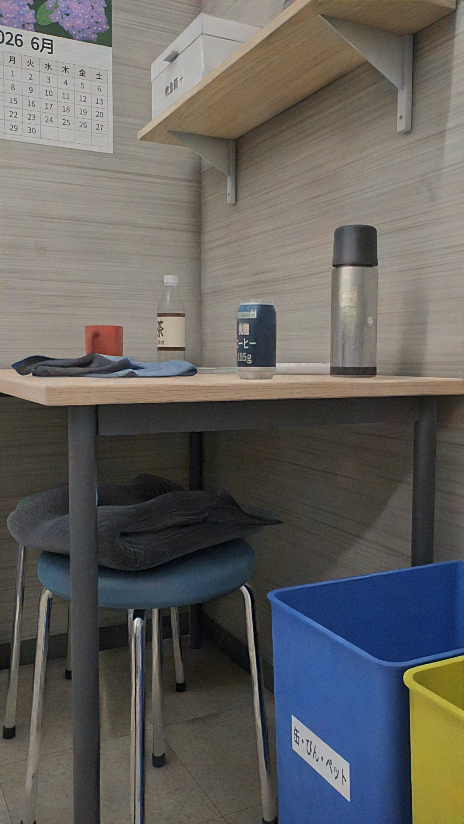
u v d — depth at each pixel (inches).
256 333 36.76
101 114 66.74
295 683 31.71
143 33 68.04
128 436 70.16
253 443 63.49
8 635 66.31
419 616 37.97
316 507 54.74
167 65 58.97
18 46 63.08
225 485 68.82
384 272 46.69
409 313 44.65
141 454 70.89
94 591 32.20
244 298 64.17
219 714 57.99
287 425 36.37
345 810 28.77
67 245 66.24
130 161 68.34
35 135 64.24
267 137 59.65
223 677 64.67
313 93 53.38
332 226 51.73
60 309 66.36
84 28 65.51
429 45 42.37
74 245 66.53
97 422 32.07
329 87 51.54
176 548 37.24
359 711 27.48
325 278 52.72
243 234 63.96
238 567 39.12
